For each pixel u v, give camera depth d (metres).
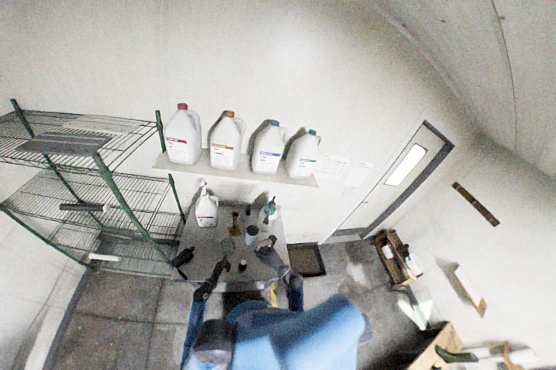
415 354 0.973
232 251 0.904
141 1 0.306
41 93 0.314
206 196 0.837
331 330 0.226
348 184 1.317
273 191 1.190
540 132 0.407
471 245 1.241
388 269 2.018
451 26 0.342
